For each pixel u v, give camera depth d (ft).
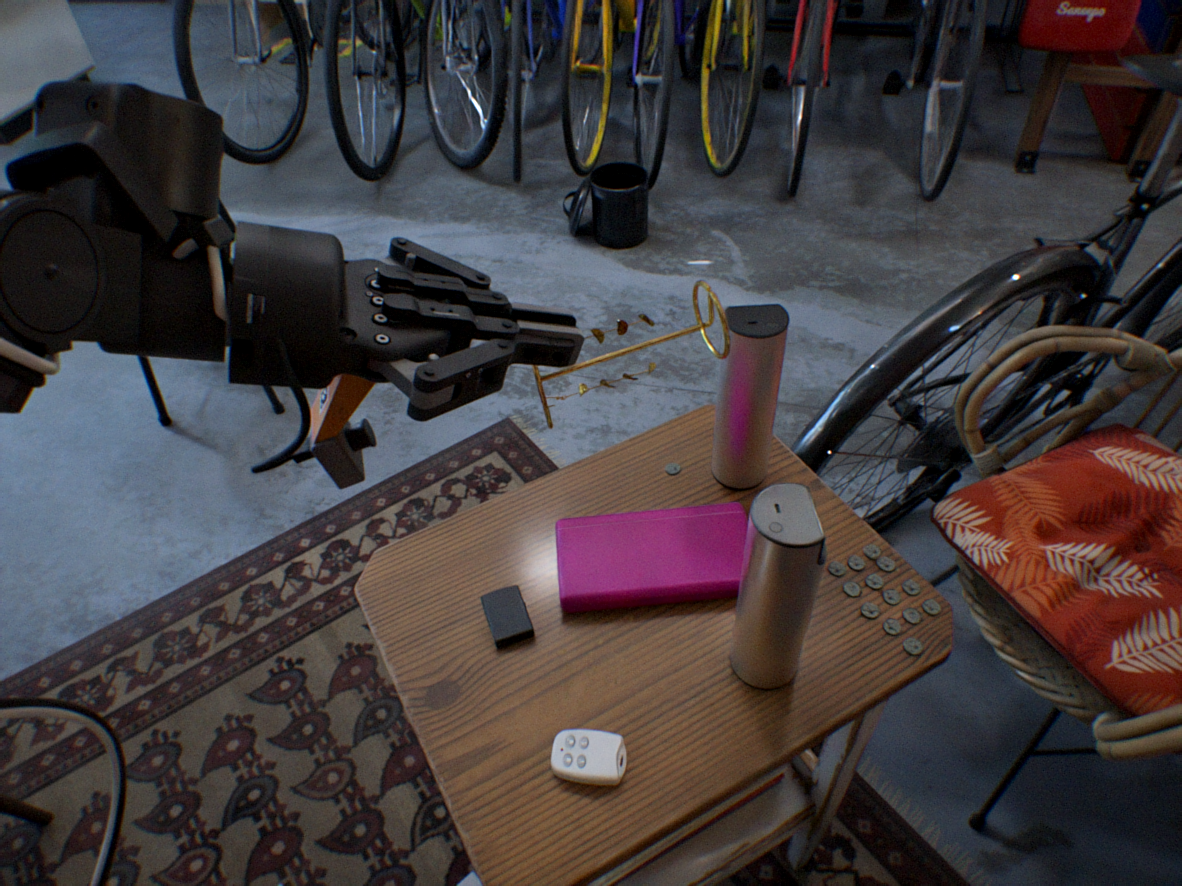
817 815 3.431
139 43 13.413
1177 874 3.891
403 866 4.140
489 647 2.487
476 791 2.180
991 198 8.355
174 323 1.131
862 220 8.186
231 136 10.515
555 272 7.844
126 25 14.162
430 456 6.187
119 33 13.873
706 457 2.986
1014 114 9.676
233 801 4.421
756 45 7.332
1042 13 7.563
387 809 4.349
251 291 1.129
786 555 1.868
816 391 6.464
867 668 2.363
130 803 4.440
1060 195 8.329
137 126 1.048
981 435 4.325
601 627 2.513
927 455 4.435
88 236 0.964
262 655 5.057
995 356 4.004
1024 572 3.440
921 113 9.813
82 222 0.953
